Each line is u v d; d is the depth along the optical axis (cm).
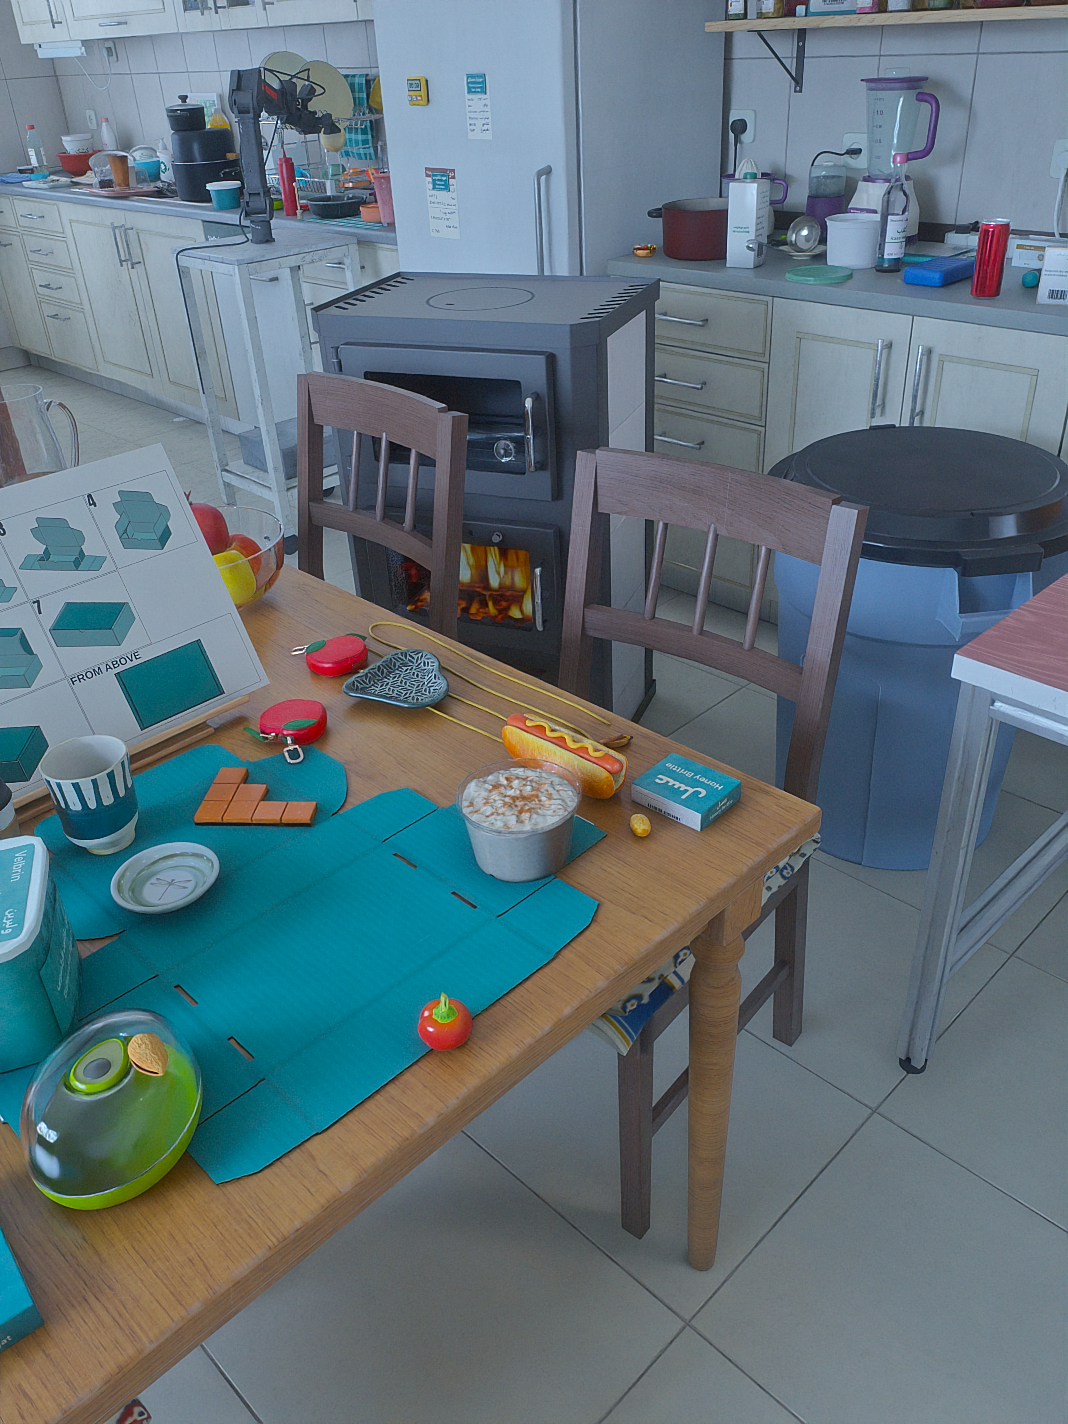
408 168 310.1
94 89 537.1
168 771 121.1
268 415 337.2
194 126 423.1
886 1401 134.2
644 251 282.3
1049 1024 182.1
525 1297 147.4
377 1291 149.1
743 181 258.5
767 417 269.8
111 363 512.0
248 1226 74.6
